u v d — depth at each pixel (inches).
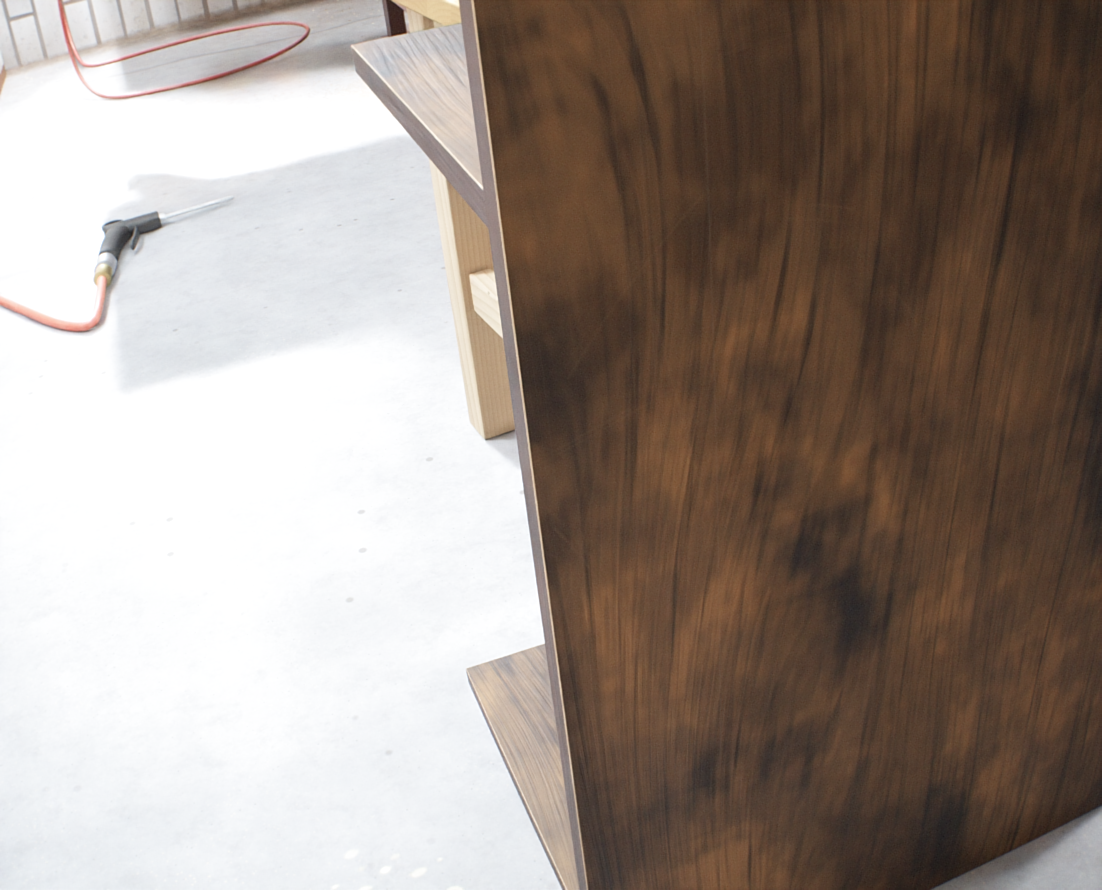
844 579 18.89
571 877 26.37
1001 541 19.90
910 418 17.59
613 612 17.44
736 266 15.11
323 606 35.94
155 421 46.00
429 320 50.60
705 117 13.87
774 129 14.28
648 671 18.35
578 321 14.71
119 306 55.27
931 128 15.06
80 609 36.76
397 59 21.57
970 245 16.30
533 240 13.93
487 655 33.56
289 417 45.21
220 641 34.99
